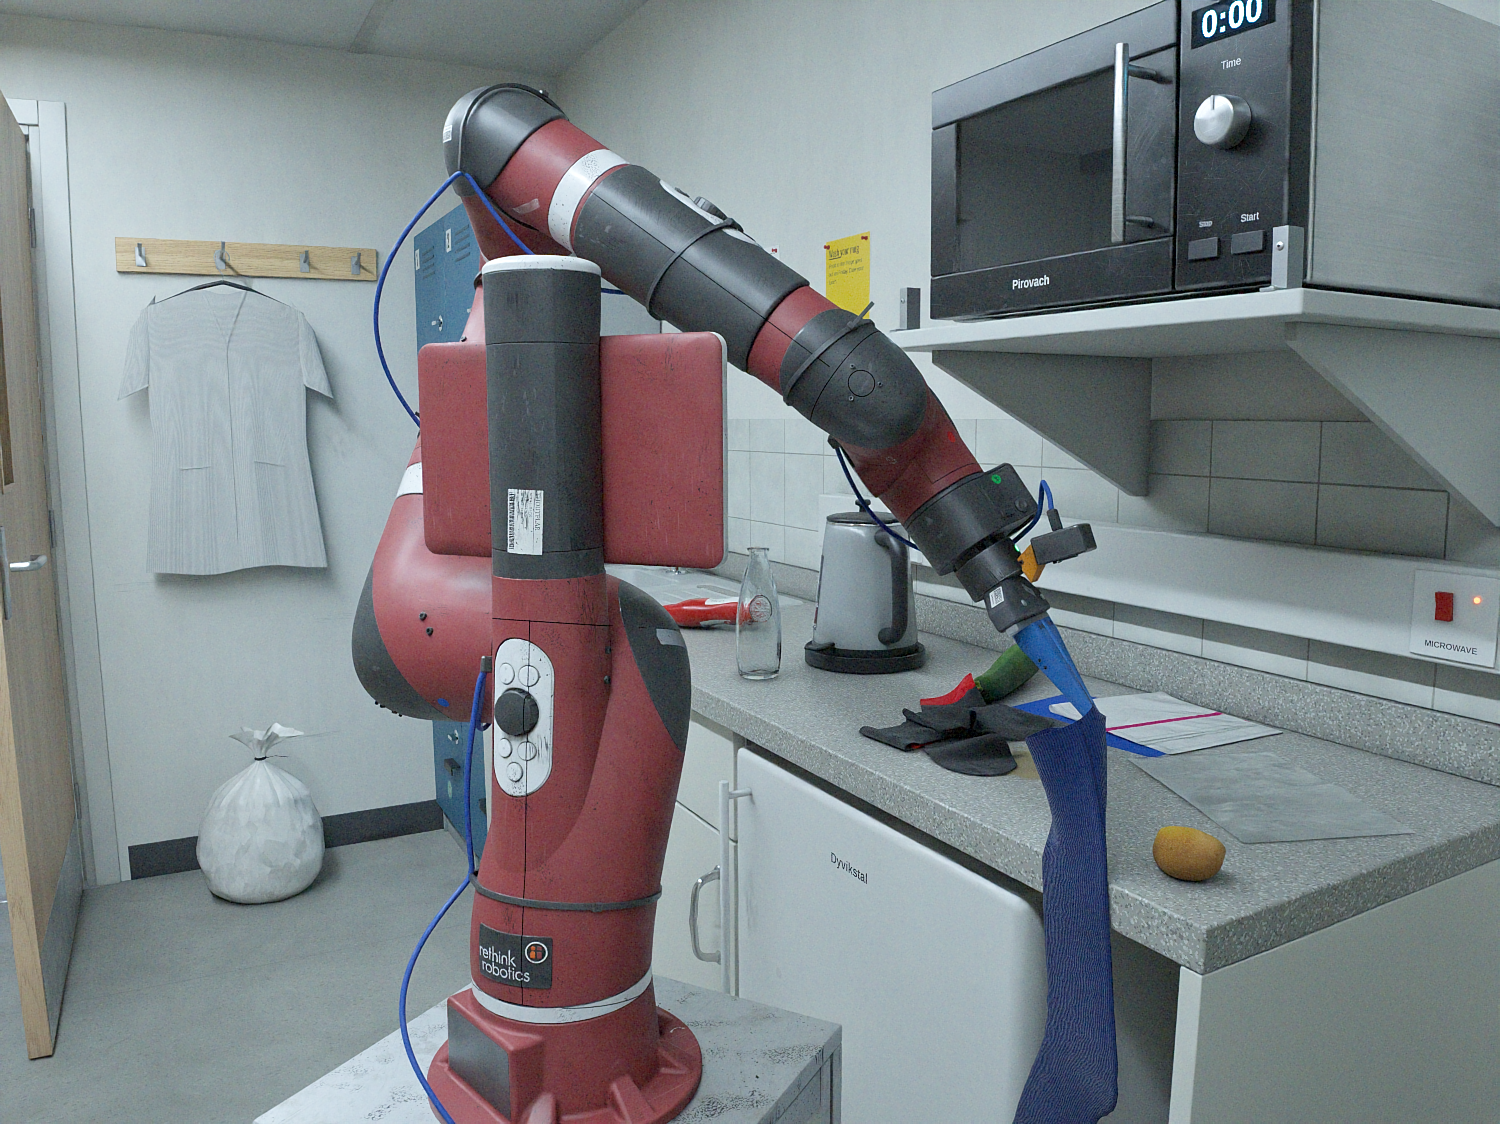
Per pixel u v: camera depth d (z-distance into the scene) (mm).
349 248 3116
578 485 757
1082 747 885
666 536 771
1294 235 827
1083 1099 895
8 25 2671
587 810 770
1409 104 915
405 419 3263
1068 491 1579
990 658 1676
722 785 1400
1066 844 894
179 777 3070
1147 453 1442
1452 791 1055
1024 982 994
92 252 2826
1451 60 940
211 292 2885
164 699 3030
